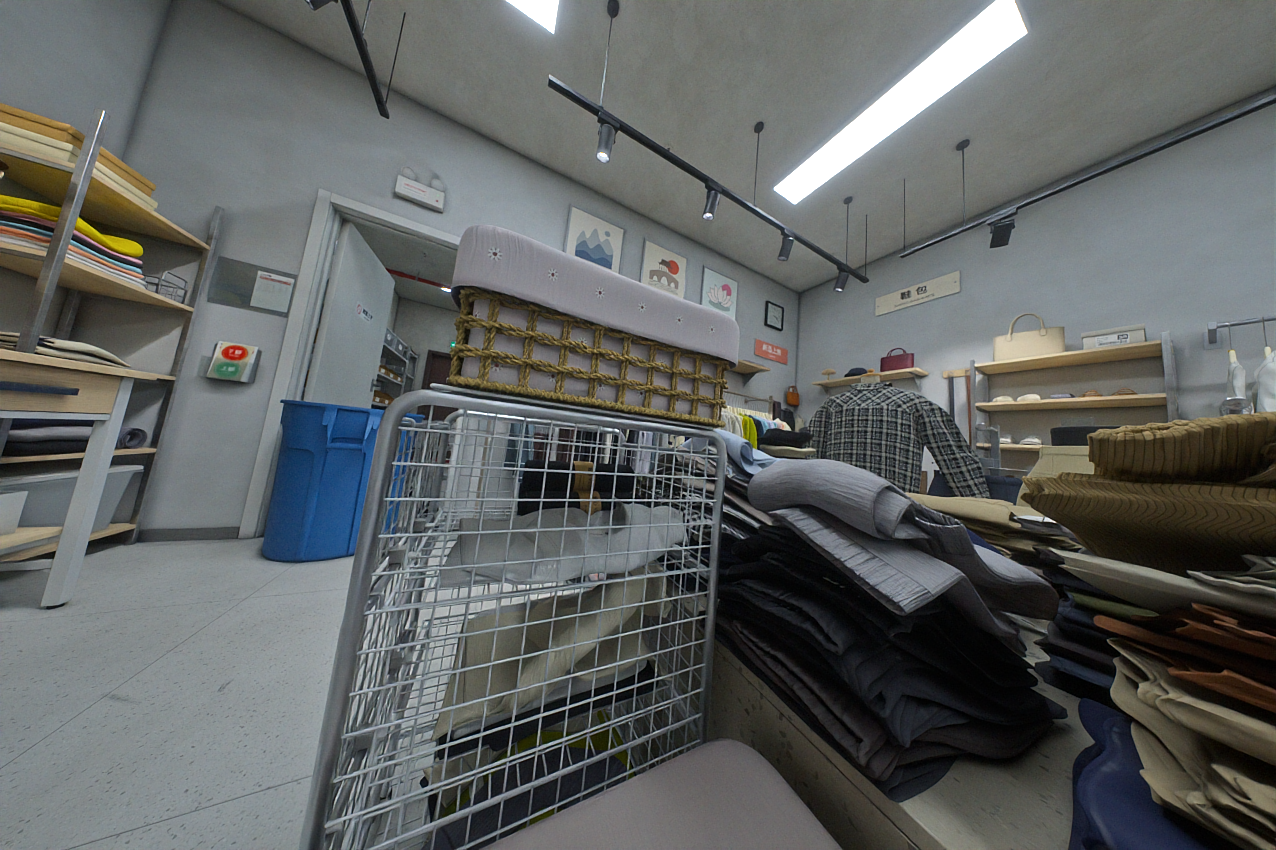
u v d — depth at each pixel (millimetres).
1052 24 1376
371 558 260
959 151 1955
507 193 2233
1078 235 1970
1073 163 1957
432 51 1715
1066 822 249
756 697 380
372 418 1484
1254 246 1494
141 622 912
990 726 321
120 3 1346
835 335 3331
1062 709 351
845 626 320
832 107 1786
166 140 1494
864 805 270
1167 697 189
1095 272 1894
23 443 1016
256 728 648
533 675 362
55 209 1054
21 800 500
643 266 2737
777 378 3545
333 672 246
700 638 483
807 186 2277
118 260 1196
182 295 1493
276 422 1613
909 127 1848
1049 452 953
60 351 1067
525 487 564
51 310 1280
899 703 296
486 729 364
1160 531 224
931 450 1429
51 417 860
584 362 360
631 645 464
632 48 1612
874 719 286
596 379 356
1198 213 1629
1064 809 259
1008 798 264
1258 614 184
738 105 1825
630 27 1531
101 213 1288
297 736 640
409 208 1947
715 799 281
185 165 1518
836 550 327
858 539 349
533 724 372
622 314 367
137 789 528
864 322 3079
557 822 255
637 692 451
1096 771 211
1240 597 184
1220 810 172
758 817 270
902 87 1630
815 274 3399
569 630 402
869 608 319
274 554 1348
